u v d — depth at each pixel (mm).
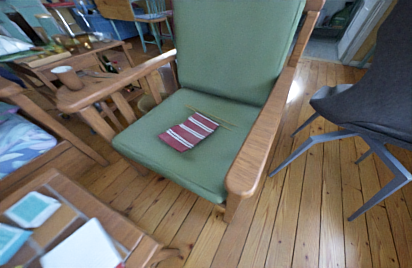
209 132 581
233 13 534
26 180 636
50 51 854
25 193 379
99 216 342
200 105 734
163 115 672
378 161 974
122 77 562
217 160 509
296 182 876
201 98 771
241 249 659
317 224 726
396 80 352
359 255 645
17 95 524
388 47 332
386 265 622
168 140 548
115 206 786
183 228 716
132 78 584
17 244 299
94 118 524
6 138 553
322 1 479
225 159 513
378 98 398
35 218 322
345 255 645
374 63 368
